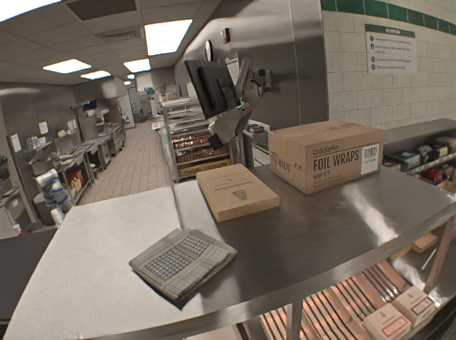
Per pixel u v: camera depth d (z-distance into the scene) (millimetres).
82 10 1621
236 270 484
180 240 572
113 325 370
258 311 387
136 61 5361
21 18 1353
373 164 792
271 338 707
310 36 1120
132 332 329
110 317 387
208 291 438
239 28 1953
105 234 667
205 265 482
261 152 2129
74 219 775
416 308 644
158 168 6372
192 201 811
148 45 3810
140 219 733
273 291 382
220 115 3061
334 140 715
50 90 5272
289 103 1499
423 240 1195
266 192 733
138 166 6804
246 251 538
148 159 7363
